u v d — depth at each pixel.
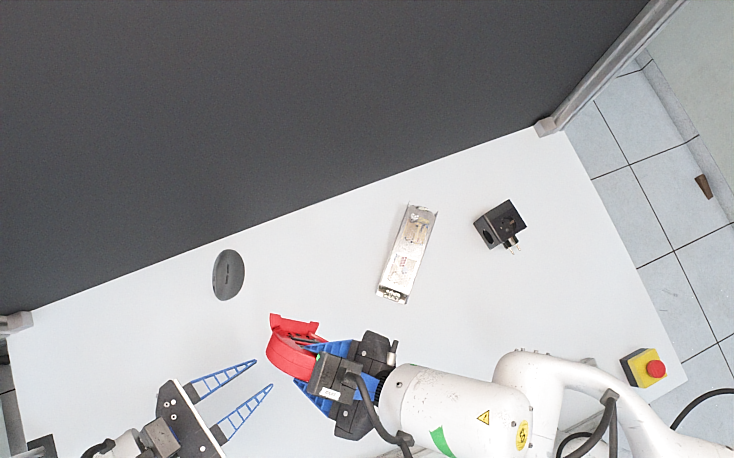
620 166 1.843
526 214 0.988
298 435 0.844
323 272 0.938
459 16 0.508
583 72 0.833
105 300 0.905
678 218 1.784
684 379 0.891
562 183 1.012
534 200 0.998
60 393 0.846
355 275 0.938
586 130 1.886
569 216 0.990
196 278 0.925
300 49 0.460
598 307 0.932
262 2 0.375
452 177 1.007
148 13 0.335
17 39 0.301
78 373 0.859
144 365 0.870
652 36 0.684
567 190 1.008
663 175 1.839
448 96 0.714
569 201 1.000
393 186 0.996
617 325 0.922
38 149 0.429
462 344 0.904
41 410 0.834
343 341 0.501
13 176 0.450
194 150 0.567
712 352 1.625
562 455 0.563
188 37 0.378
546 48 0.673
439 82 0.655
